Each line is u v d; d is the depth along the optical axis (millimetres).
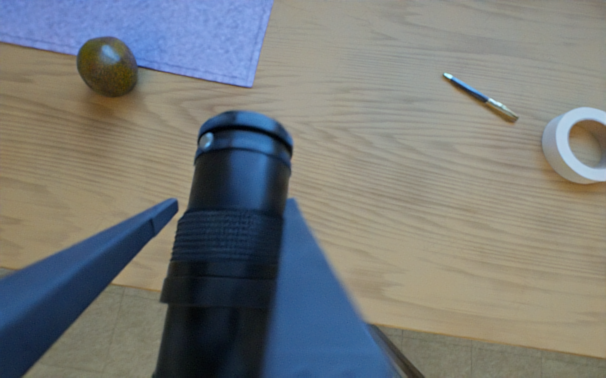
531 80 463
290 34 466
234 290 126
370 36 470
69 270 89
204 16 462
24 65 439
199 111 434
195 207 147
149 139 422
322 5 479
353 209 411
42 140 417
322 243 400
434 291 392
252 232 139
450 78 452
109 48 376
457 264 401
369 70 457
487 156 435
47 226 393
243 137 159
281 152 168
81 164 412
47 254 385
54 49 442
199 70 443
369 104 445
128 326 1188
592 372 1211
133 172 412
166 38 452
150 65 442
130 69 397
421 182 423
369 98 447
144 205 403
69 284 87
